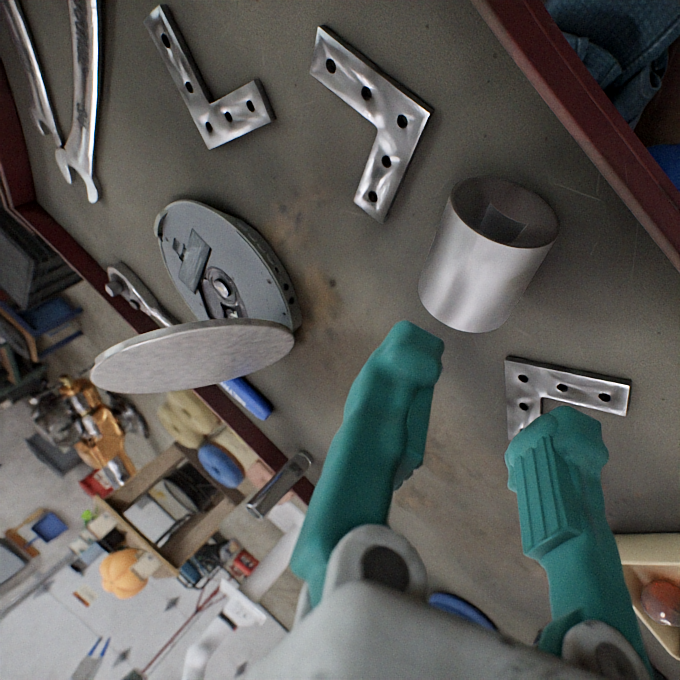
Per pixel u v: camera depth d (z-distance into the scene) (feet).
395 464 0.345
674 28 1.168
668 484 0.835
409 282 0.886
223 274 1.153
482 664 0.214
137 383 1.105
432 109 0.670
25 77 1.161
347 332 1.079
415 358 0.399
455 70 0.625
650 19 1.167
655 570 0.970
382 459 0.340
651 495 0.871
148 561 8.011
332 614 0.209
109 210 1.348
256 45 0.769
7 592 15.658
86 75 1.020
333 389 1.259
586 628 0.320
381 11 0.634
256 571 9.917
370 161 0.760
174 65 0.870
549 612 1.325
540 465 0.439
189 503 9.879
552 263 0.709
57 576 16.121
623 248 0.641
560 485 0.409
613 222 0.629
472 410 1.001
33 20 1.044
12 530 15.888
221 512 8.932
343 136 0.779
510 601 1.413
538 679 0.222
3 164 1.396
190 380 1.196
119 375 1.022
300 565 0.292
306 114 0.793
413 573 0.286
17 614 15.461
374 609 0.208
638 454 0.832
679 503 0.846
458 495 1.228
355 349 1.098
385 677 0.192
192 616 16.262
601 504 0.427
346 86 0.706
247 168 0.945
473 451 1.083
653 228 0.546
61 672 15.537
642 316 0.682
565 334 0.769
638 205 0.541
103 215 1.385
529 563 1.230
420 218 0.790
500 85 0.606
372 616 0.205
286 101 0.800
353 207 0.855
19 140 1.368
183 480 9.629
